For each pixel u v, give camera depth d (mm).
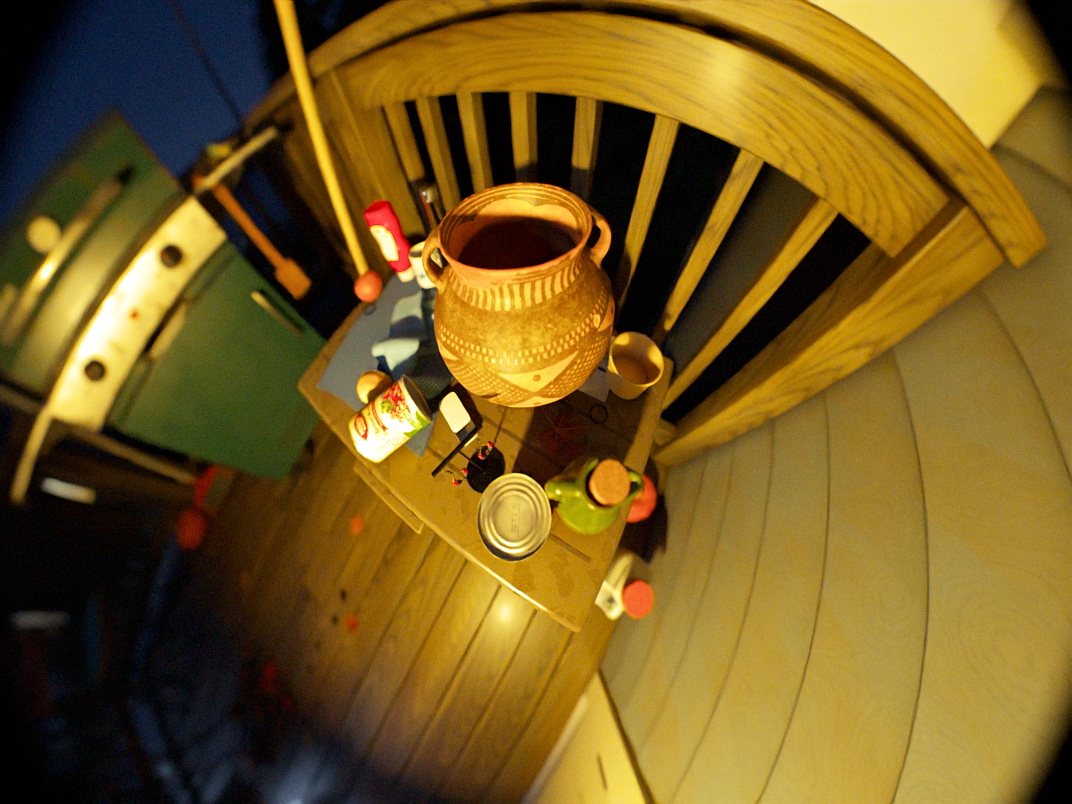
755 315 606
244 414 517
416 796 418
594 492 171
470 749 510
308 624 616
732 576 352
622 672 501
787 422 361
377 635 636
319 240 1016
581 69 189
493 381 248
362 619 651
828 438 260
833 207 164
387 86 268
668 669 374
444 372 381
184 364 314
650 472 858
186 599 528
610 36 150
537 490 224
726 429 514
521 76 217
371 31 166
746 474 435
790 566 246
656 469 862
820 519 230
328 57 198
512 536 209
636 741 318
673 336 1718
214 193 273
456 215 226
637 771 267
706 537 484
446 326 245
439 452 338
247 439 544
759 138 156
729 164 1519
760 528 341
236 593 606
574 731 538
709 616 352
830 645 139
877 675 81
